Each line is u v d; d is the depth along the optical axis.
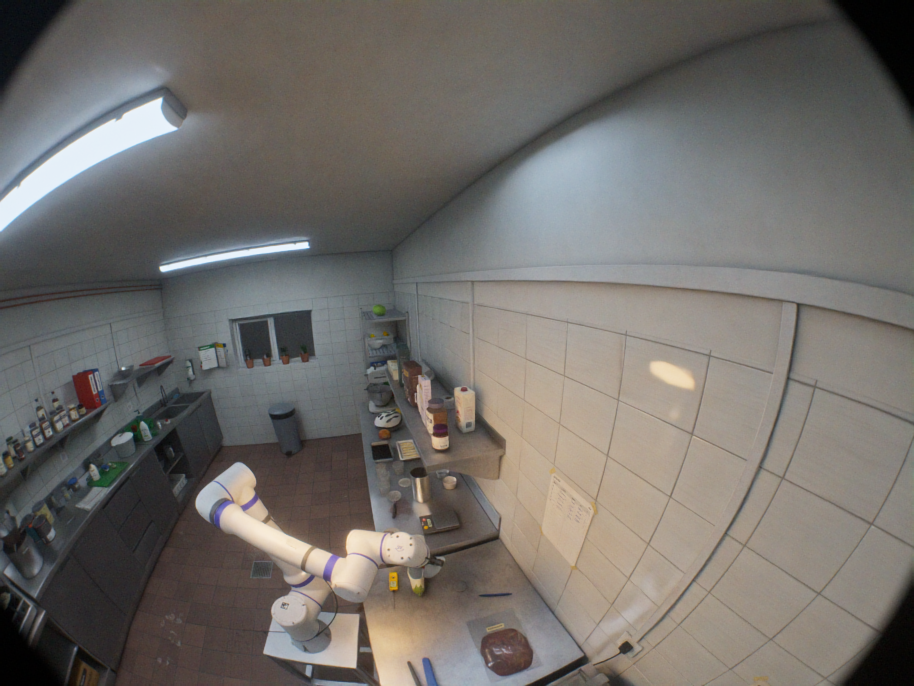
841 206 0.107
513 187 0.896
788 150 0.157
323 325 3.603
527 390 0.981
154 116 0.234
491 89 0.481
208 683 0.486
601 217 0.576
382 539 0.737
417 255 2.334
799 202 0.173
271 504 2.423
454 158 0.897
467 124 0.652
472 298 1.339
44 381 0.712
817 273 0.174
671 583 0.389
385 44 0.317
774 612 0.134
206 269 2.858
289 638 0.745
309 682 0.738
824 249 0.154
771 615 0.137
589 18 0.224
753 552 0.236
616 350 0.596
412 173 1.028
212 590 1.242
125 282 1.908
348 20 0.241
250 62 0.267
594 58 0.324
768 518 0.230
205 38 0.161
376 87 0.451
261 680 0.694
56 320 0.882
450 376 1.813
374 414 2.679
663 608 0.375
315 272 3.431
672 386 0.457
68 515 0.529
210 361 3.073
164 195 0.645
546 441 0.890
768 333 0.267
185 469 2.314
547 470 0.890
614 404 0.610
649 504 0.496
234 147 0.548
